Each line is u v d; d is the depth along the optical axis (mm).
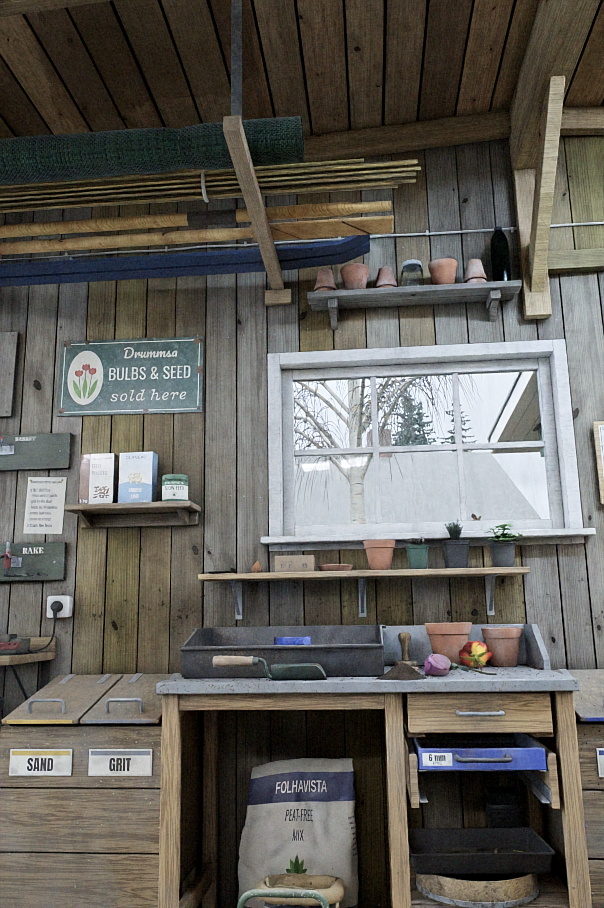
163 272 2789
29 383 2887
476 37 2499
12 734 2125
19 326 2942
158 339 2869
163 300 2905
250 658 2034
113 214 3004
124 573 2699
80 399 2848
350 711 2527
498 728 1927
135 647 2640
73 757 2096
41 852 2059
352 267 2723
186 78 2601
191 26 2351
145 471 2659
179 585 2671
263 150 2083
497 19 2430
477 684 1925
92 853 2043
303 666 1988
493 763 1915
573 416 2662
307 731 2529
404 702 2488
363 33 2441
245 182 2140
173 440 2795
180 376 2829
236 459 2757
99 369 2866
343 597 2607
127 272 2784
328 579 2599
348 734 2513
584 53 2584
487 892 1933
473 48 2547
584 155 2865
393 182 2240
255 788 2315
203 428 2783
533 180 2811
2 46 2367
